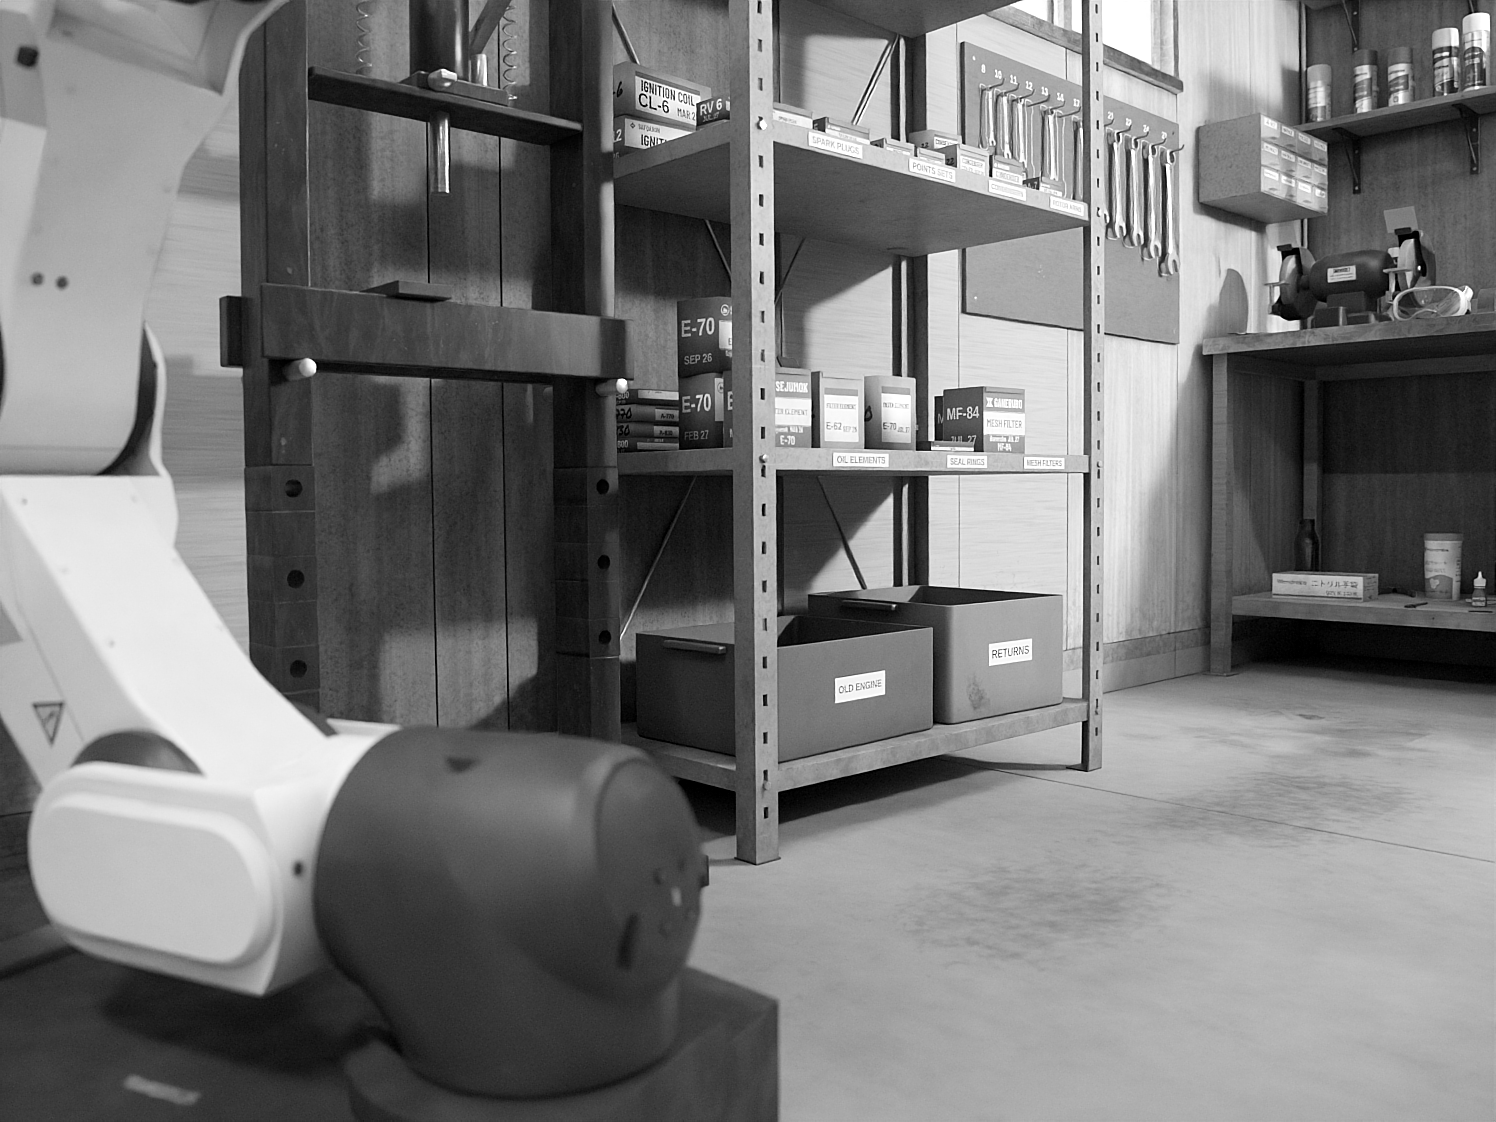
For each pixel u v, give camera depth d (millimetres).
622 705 2052
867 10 2302
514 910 610
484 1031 616
